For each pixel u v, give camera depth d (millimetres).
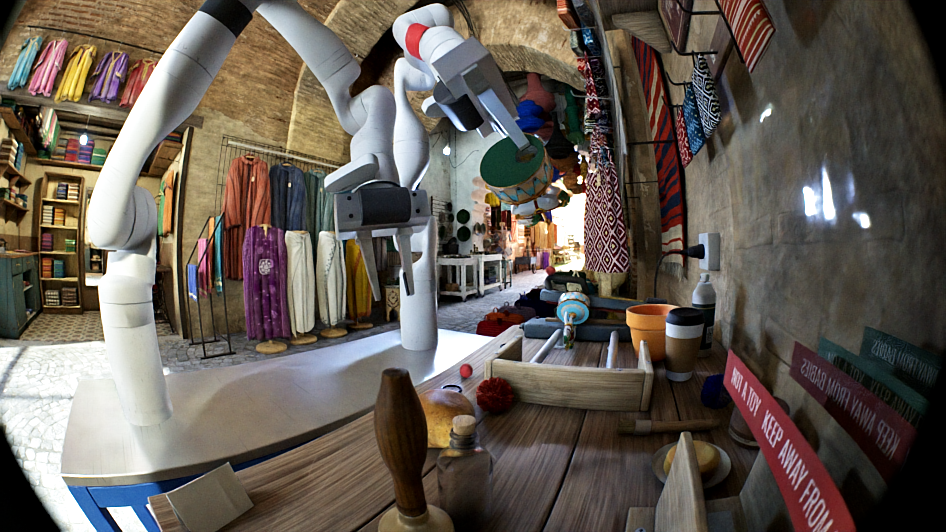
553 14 4002
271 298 2655
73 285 1872
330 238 3348
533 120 4823
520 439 293
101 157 2277
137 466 128
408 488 119
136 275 250
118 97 1611
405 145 731
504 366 400
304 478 202
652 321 448
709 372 364
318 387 471
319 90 4132
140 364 226
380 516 171
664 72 917
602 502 172
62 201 1642
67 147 1661
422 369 596
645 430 254
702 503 77
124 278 232
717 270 553
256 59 3148
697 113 448
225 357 2174
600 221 1256
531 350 610
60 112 1172
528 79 5348
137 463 132
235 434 275
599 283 2646
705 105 370
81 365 933
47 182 1402
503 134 381
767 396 70
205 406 315
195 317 2527
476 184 7743
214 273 2513
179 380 363
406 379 128
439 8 435
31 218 1123
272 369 517
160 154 2551
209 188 2785
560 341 612
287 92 3700
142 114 223
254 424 312
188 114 291
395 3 3957
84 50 978
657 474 184
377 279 405
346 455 252
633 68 1772
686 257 906
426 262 733
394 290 4237
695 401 295
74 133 1727
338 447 265
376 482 215
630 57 1798
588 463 232
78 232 1941
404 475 118
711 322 430
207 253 2303
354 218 402
